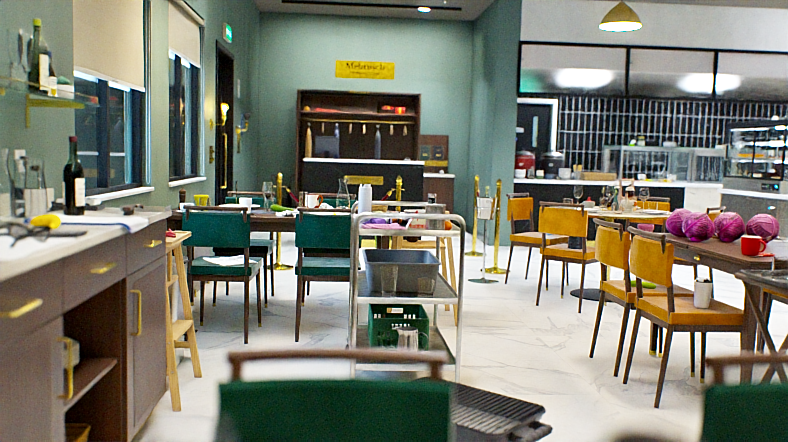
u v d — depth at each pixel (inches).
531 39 372.77
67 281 80.21
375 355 50.21
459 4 393.13
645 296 152.65
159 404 133.20
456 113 444.58
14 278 67.04
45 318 74.38
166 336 129.53
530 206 277.06
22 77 112.82
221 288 245.39
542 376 157.08
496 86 374.32
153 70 191.03
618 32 375.66
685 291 159.93
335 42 435.18
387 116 440.95
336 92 415.95
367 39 436.36
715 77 381.26
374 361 50.40
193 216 172.25
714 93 382.07
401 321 147.11
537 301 231.14
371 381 49.23
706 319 137.02
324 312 213.36
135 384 107.97
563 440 121.76
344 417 49.04
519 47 372.32
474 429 94.83
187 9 231.76
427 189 424.84
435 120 444.07
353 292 132.14
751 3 369.81
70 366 77.83
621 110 451.82
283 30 432.30
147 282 113.52
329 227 175.79
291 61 434.41
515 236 265.01
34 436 72.00
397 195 290.31
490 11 391.02
